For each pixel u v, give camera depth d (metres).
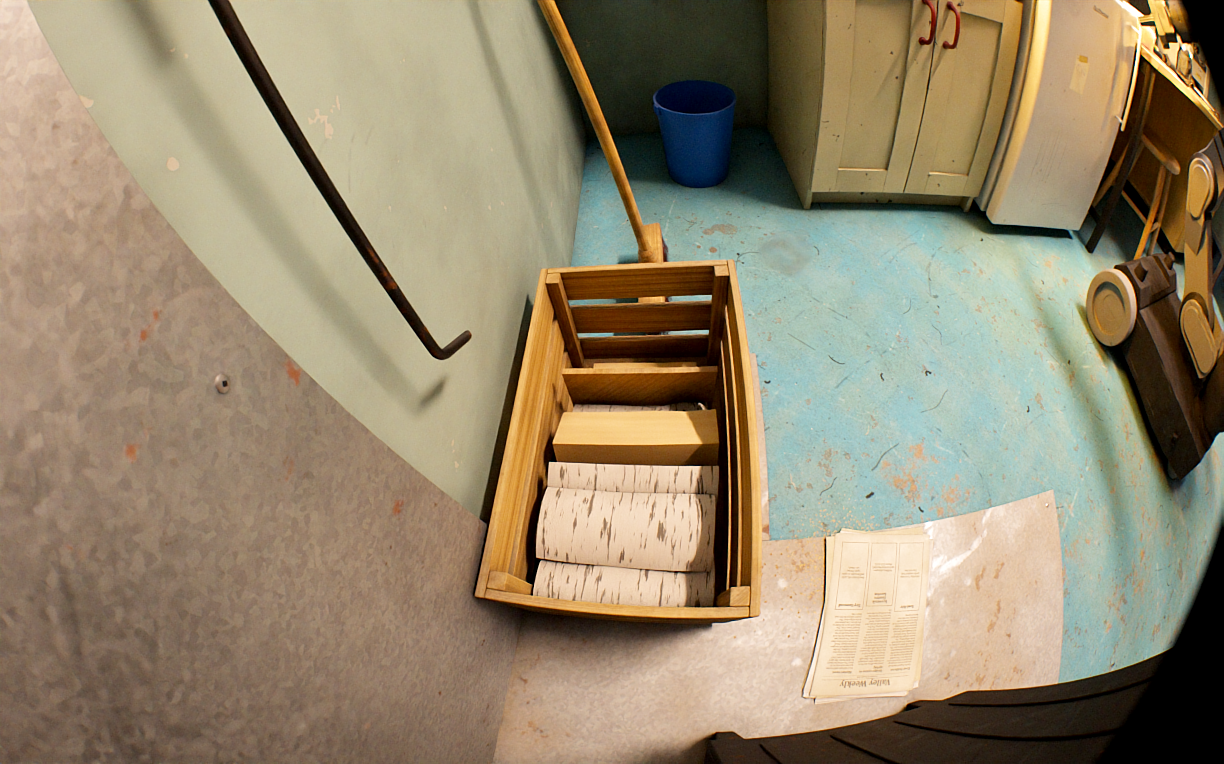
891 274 0.860
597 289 0.748
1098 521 0.288
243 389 0.211
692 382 0.677
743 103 1.299
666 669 0.545
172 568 0.150
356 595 0.277
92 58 0.129
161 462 0.157
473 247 0.581
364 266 0.366
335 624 0.250
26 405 0.097
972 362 0.657
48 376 0.108
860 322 0.819
